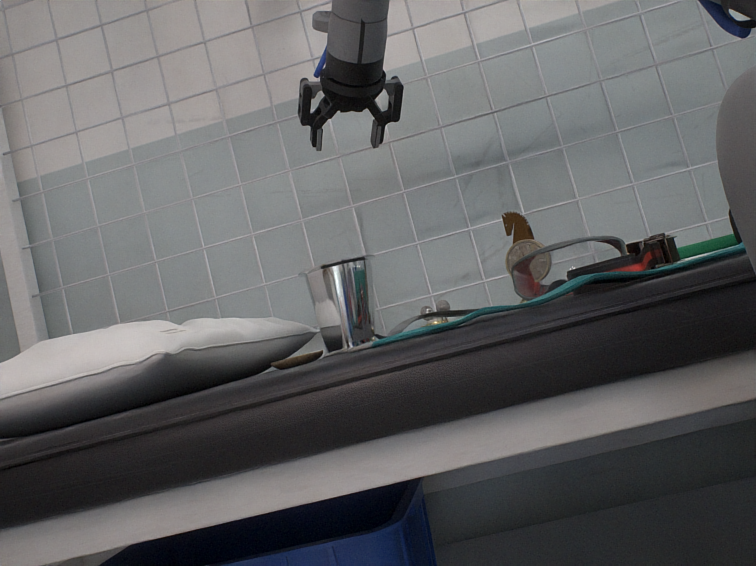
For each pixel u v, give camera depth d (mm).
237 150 1425
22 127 1495
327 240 1385
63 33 1499
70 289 1452
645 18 1333
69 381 691
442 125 1300
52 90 1415
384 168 1381
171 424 569
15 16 1517
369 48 864
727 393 535
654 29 1329
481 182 1352
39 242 1393
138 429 573
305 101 921
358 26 844
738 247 615
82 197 1464
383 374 551
